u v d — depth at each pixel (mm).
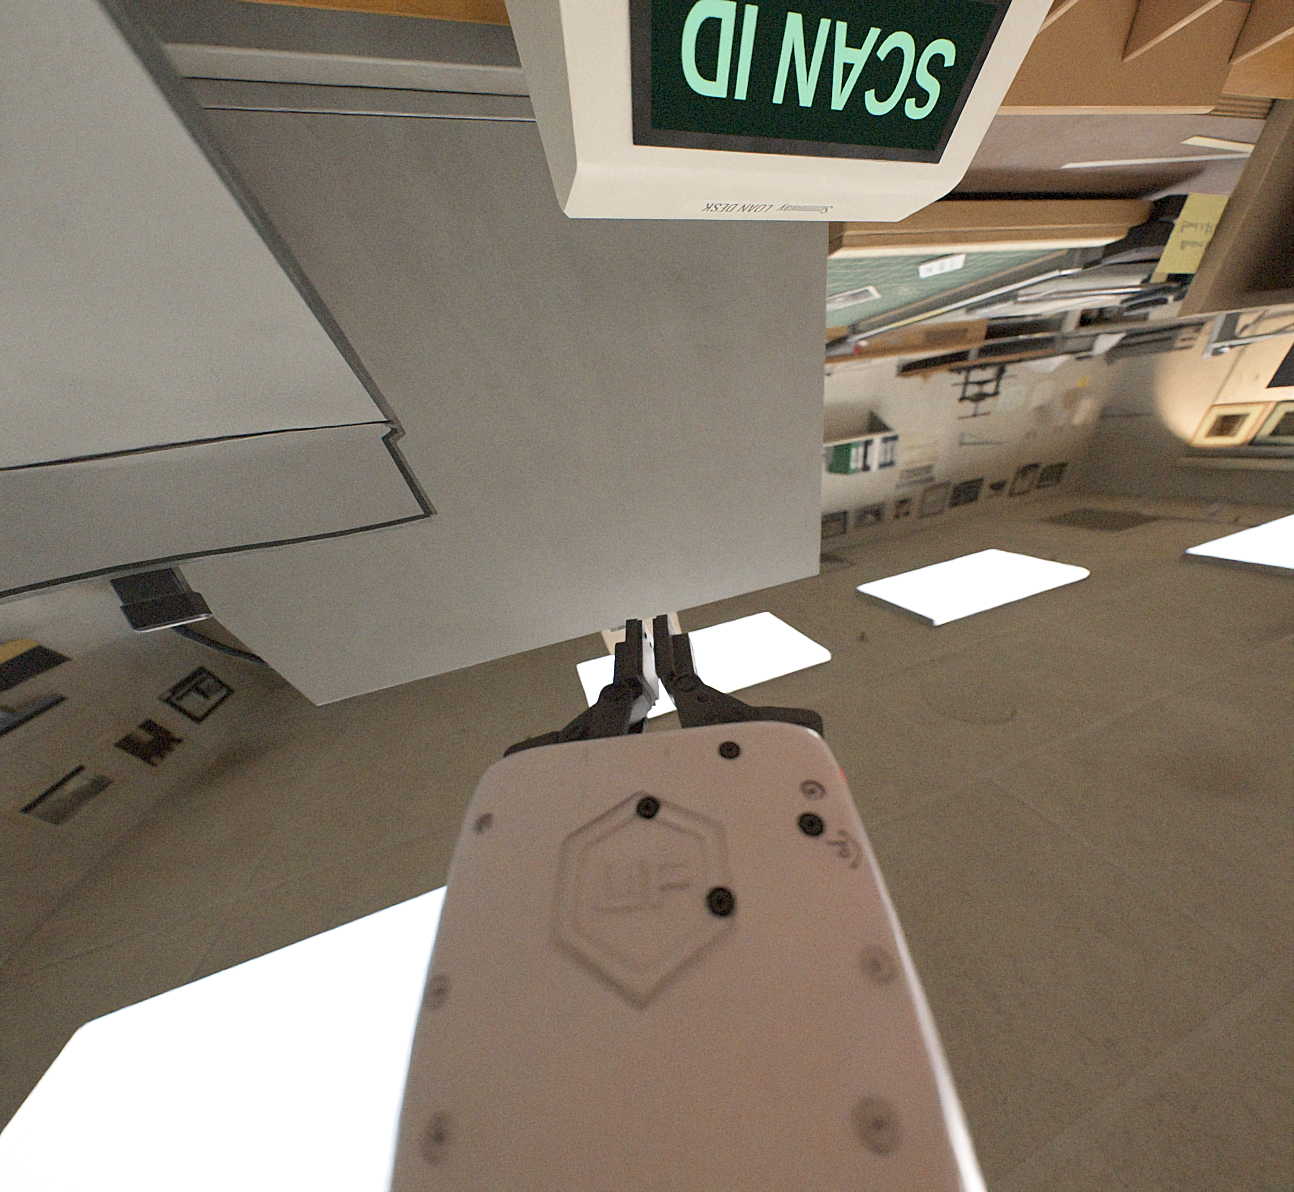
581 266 270
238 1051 888
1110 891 997
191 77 189
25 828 1360
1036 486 4045
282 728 2141
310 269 231
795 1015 65
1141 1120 692
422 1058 70
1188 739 1358
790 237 301
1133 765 1298
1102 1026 796
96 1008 1057
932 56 164
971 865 1092
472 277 255
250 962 1058
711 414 351
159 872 1417
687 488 381
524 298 269
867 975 69
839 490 3250
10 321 110
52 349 120
